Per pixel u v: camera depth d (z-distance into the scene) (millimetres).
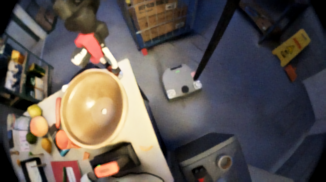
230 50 1422
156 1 891
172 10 1035
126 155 384
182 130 1166
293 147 1000
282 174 772
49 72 1322
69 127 374
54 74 1411
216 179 595
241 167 605
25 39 1381
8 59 693
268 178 529
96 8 243
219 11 1652
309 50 956
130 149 412
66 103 399
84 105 467
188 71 1171
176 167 569
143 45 1270
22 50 1500
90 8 227
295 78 1258
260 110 1186
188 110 1222
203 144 819
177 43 1462
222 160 629
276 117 1146
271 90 1249
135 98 510
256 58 1386
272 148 1041
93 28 258
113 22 1627
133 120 483
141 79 1334
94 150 447
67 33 1645
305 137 960
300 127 1067
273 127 1114
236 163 616
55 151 438
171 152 981
